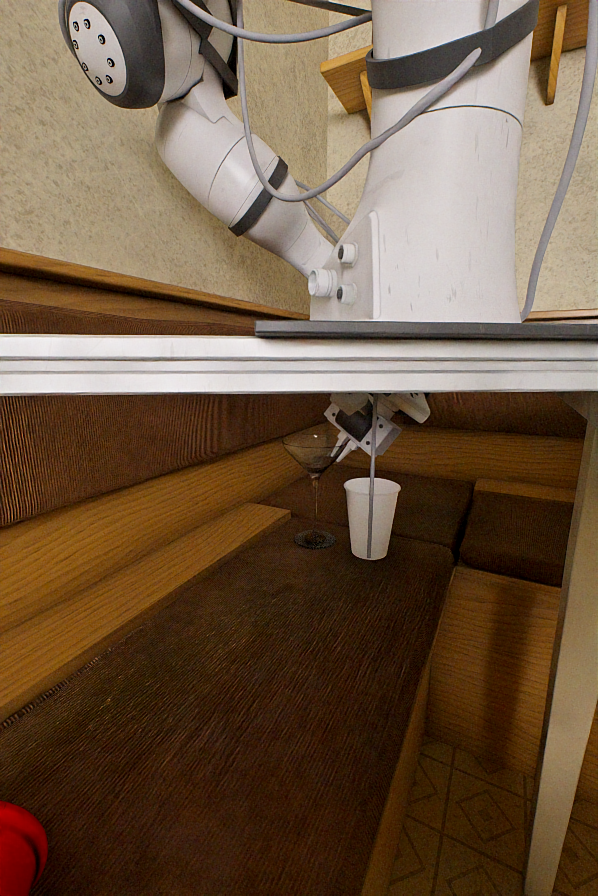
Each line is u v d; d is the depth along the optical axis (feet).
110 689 1.282
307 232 1.964
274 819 0.912
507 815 2.273
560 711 1.668
